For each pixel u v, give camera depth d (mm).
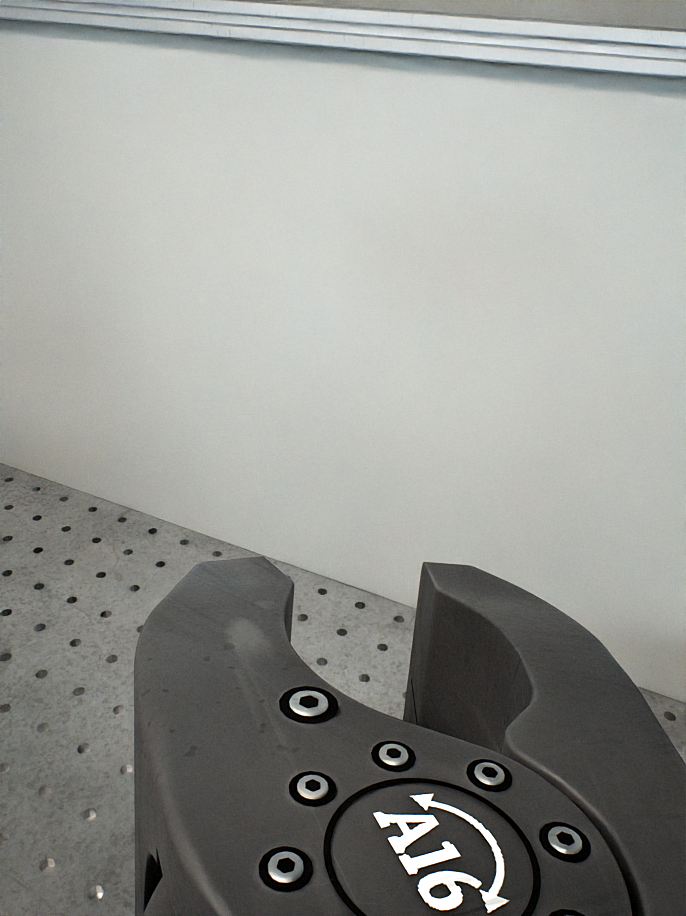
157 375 940
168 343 909
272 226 778
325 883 79
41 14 746
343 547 938
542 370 724
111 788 708
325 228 753
